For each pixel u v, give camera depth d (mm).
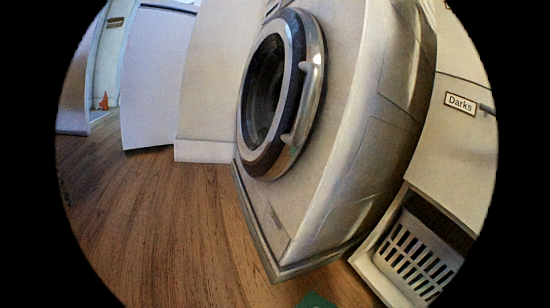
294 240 290
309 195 260
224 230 491
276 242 357
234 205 627
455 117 158
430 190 201
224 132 874
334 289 328
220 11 585
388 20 163
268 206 412
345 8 180
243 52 733
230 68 744
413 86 256
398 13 165
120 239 271
